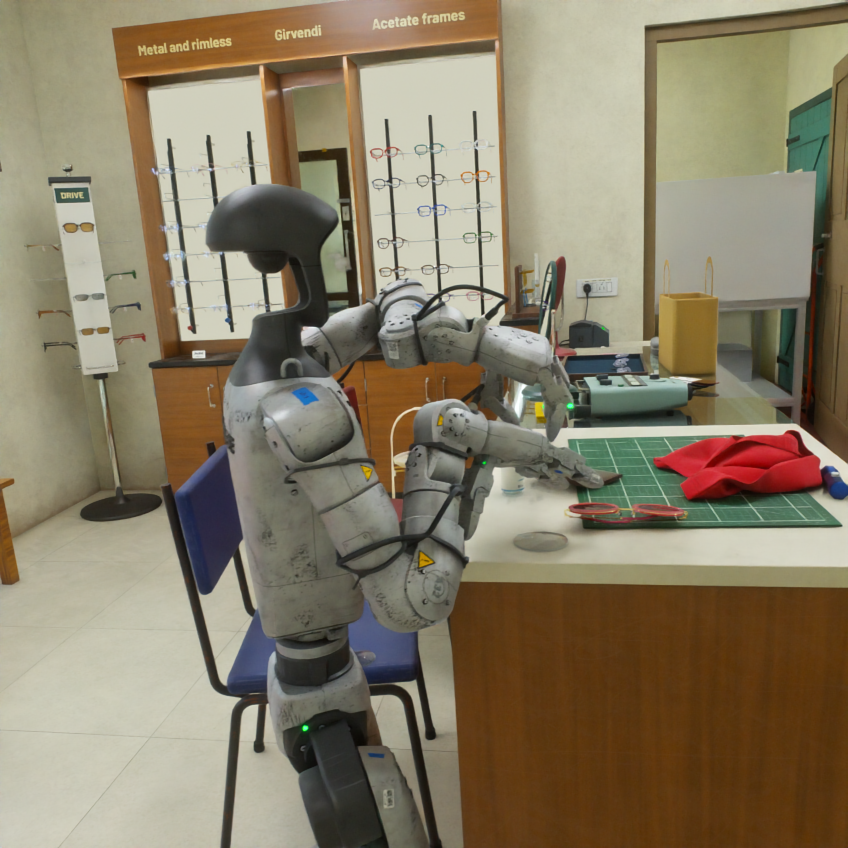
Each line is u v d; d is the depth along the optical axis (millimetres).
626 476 1154
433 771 1922
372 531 710
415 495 782
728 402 1756
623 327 3842
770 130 6060
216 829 1771
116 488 4127
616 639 881
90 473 4444
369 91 3719
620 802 930
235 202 780
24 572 3366
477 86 3637
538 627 893
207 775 1960
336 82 3753
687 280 4702
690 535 923
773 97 6002
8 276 3816
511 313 2909
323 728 891
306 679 905
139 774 1980
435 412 806
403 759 1974
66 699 2347
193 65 3617
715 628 859
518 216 3795
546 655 900
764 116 6043
